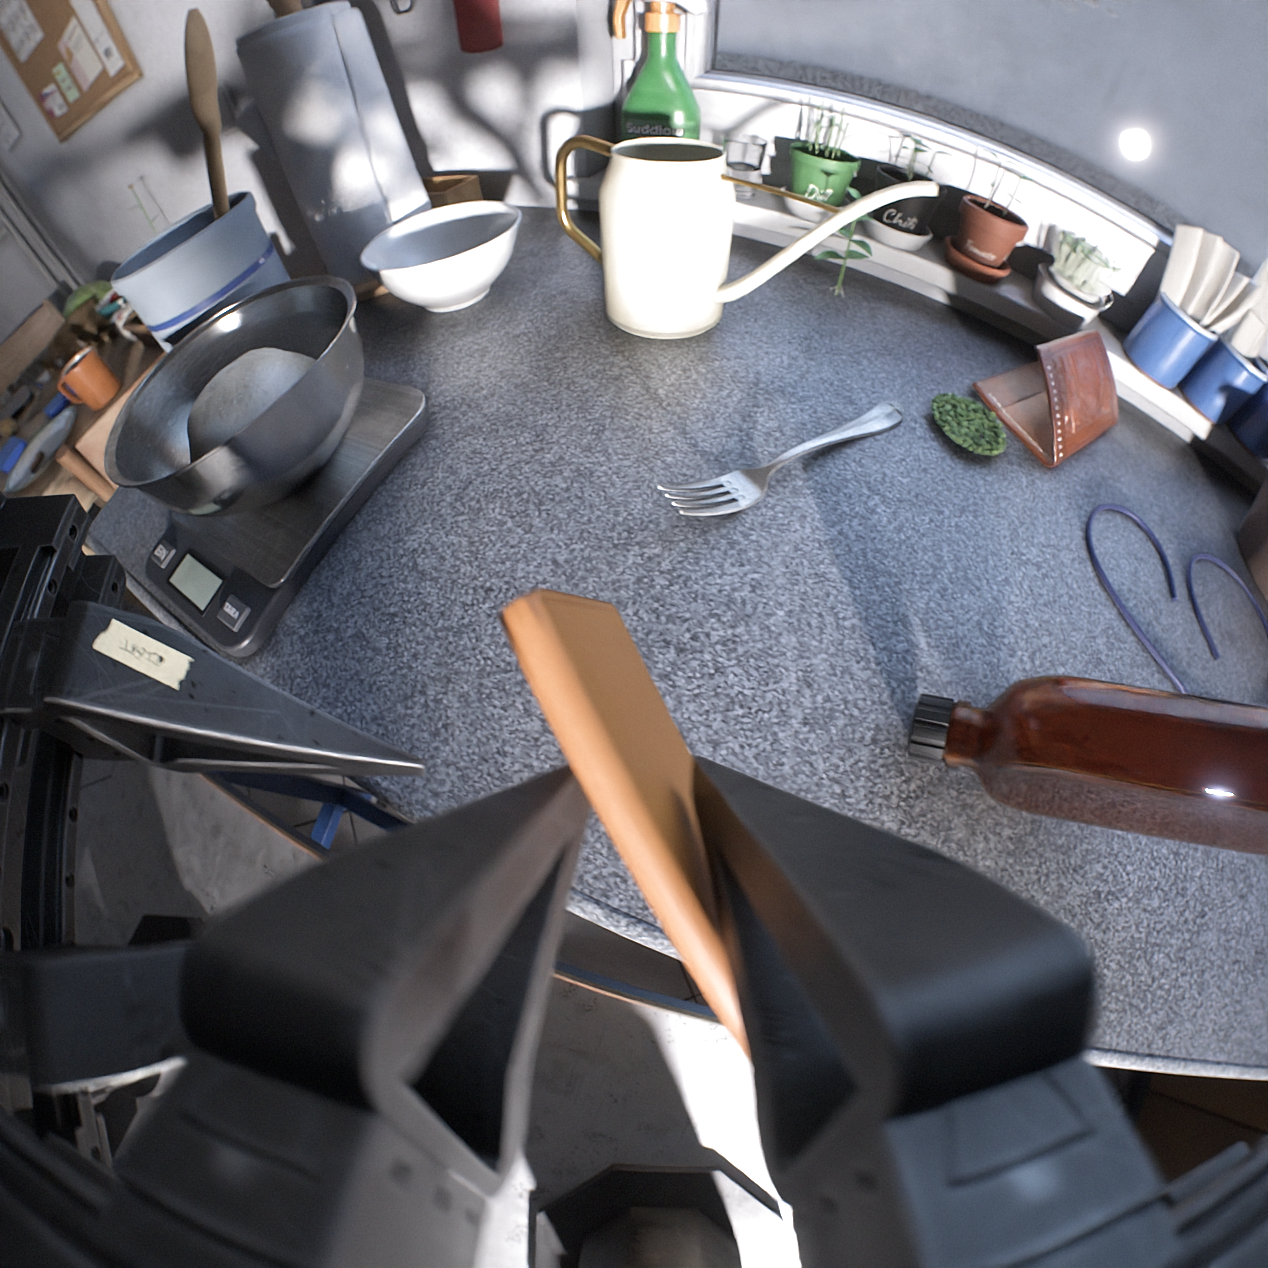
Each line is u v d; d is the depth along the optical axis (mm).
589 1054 305
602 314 361
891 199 201
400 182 330
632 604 254
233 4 231
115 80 294
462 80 339
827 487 286
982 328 381
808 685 236
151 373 211
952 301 391
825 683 237
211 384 215
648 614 252
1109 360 302
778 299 376
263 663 240
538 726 229
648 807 77
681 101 320
